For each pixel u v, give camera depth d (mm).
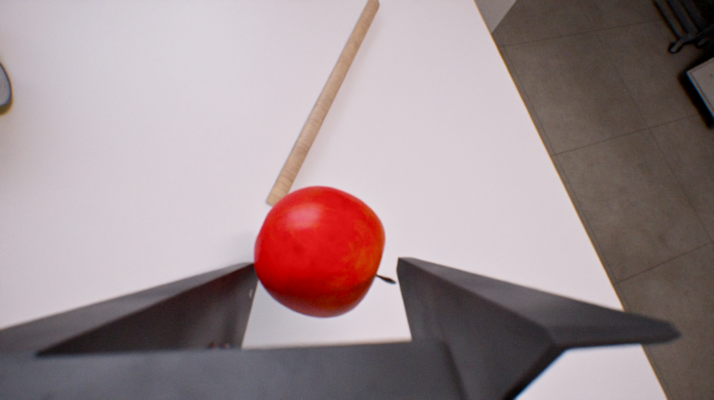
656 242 1239
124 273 269
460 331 66
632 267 1190
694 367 1124
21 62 302
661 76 1498
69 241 269
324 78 354
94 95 305
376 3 375
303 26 368
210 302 82
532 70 1367
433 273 84
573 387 310
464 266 324
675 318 1164
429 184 342
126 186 288
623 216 1245
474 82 389
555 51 1422
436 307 82
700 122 1461
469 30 411
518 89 1325
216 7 355
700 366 1129
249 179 309
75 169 285
